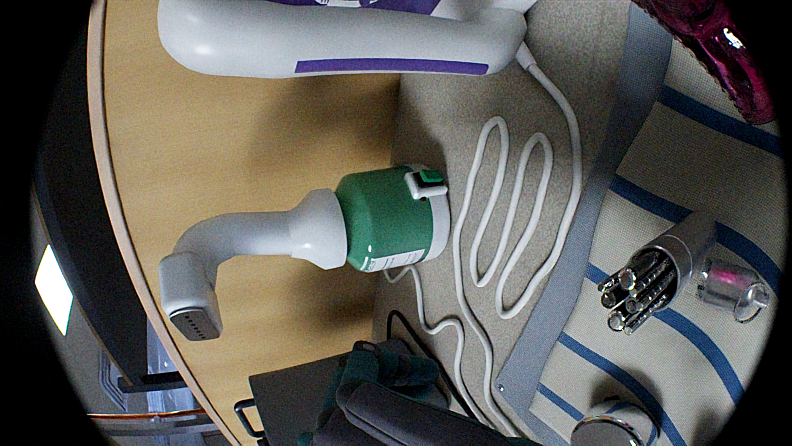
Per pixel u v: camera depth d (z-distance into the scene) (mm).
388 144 449
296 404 363
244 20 117
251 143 357
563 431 231
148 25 224
